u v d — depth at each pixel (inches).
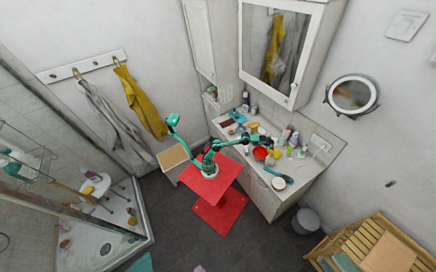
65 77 47.38
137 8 46.97
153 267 63.40
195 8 45.70
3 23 36.60
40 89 46.41
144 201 81.34
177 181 82.66
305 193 65.16
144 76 59.41
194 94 76.00
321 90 39.23
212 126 87.67
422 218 33.09
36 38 40.46
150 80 61.43
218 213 73.70
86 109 56.03
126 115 64.88
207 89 73.92
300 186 45.62
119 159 75.79
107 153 70.33
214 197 47.01
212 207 75.69
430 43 22.37
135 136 66.34
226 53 51.69
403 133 29.43
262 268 60.03
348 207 48.91
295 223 63.08
